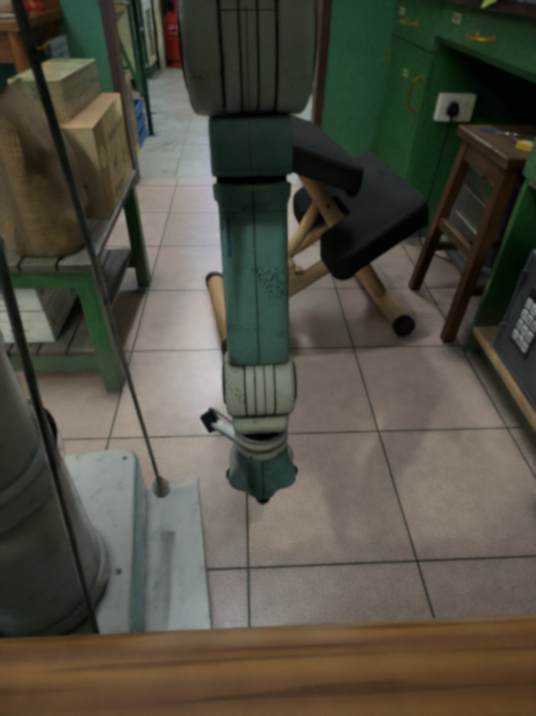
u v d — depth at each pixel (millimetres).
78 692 59
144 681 60
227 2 294
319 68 2153
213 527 993
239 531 988
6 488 450
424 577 922
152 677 61
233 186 377
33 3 1829
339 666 62
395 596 893
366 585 908
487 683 61
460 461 1138
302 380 1345
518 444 1182
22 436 454
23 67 1703
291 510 1028
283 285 413
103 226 1175
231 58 306
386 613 870
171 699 59
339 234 1291
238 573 920
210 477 1088
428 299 1681
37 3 1834
